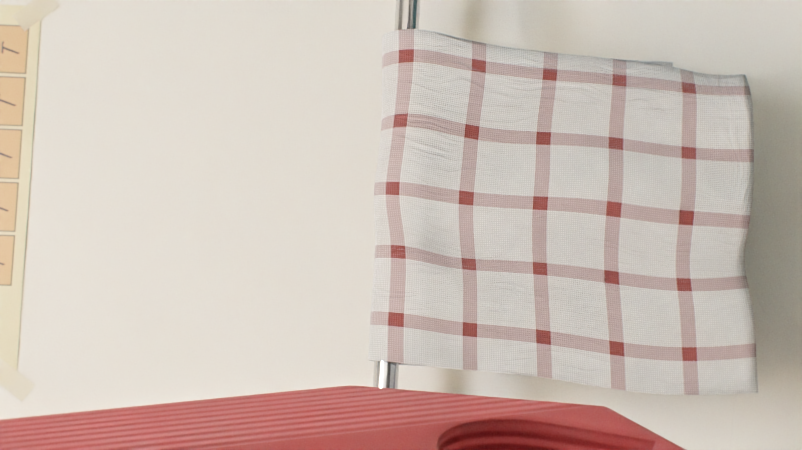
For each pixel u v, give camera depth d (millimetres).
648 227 1643
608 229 1644
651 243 1645
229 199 1789
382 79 1687
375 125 1805
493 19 1826
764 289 1784
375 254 1659
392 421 63
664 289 1642
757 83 1821
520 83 1665
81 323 1765
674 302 1639
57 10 1818
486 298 1634
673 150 1663
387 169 1661
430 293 1633
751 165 1657
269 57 1815
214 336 1765
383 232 1652
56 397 1752
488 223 1645
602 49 1823
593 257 1647
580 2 1831
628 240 1645
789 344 1776
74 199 1786
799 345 1776
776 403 1765
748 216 1643
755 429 1761
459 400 68
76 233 1780
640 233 1644
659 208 1642
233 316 1769
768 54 1826
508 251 1646
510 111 1664
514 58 1673
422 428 61
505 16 1827
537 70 1669
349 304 1773
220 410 68
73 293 1770
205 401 72
